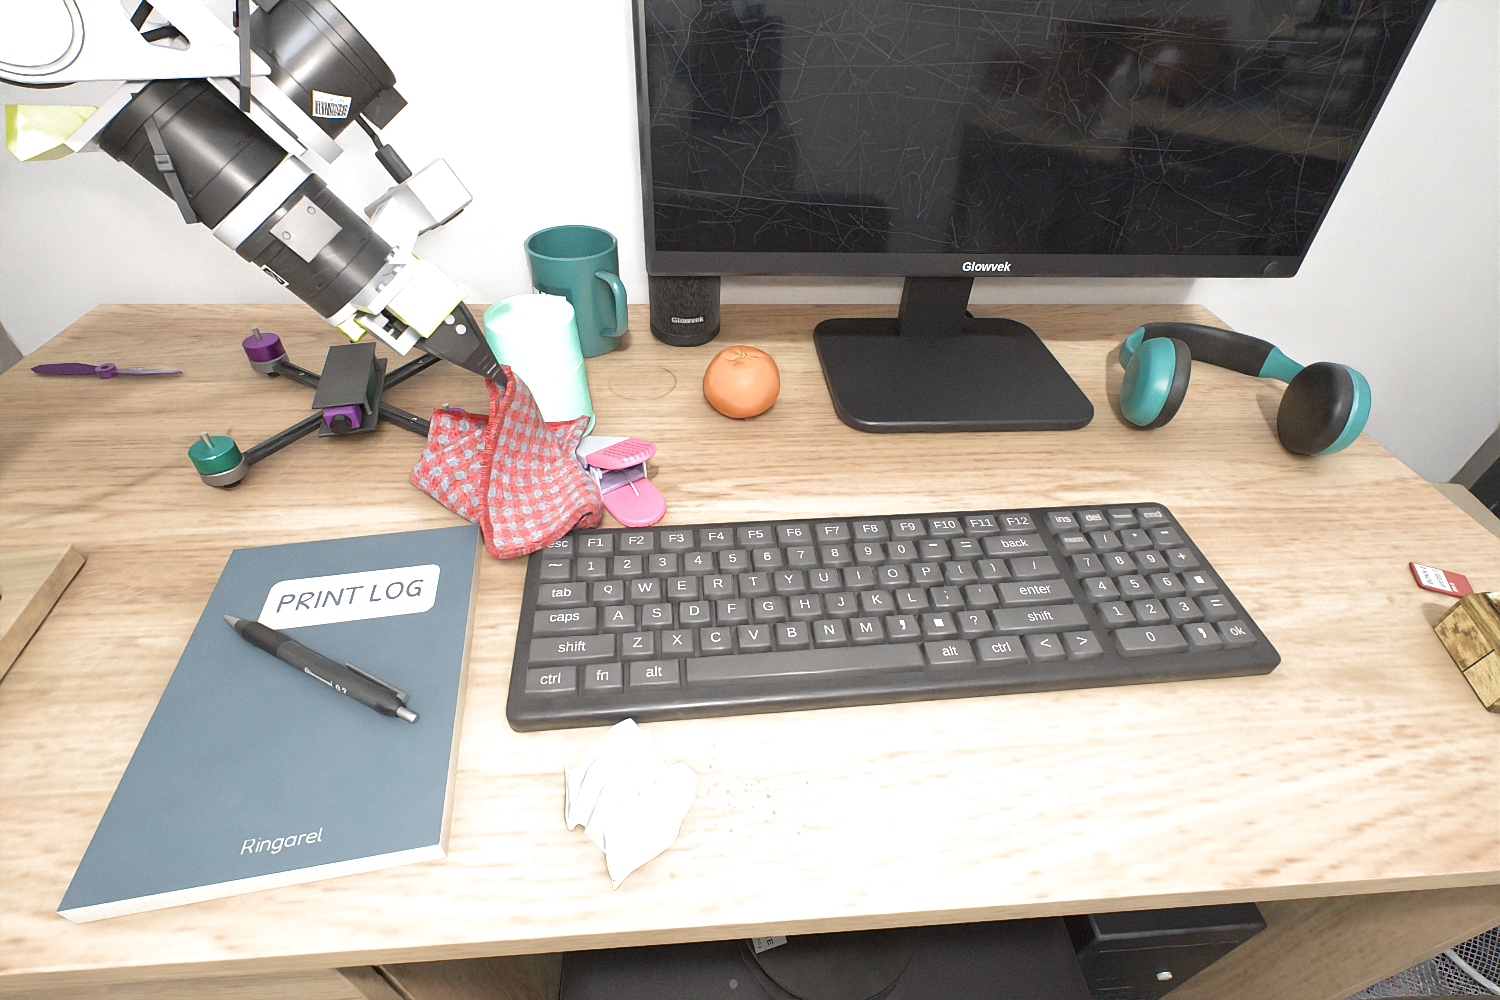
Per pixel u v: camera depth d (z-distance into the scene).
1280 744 0.376
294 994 0.365
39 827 0.321
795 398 0.617
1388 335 0.864
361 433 0.556
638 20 0.442
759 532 0.450
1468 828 0.345
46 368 0.601
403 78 0.611
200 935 0.291
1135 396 0.575
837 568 0.438
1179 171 0.522
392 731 0.348
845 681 0.381
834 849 0.326
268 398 0.588
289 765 0.333
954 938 0.555
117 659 0.390
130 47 0.274
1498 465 0.945
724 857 0.322
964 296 0.663
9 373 0.602
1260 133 0.510
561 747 0.360
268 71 0.303
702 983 0.526
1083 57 0.472
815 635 0.395
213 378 0.608
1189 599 0.425
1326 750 0.374
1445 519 0.524
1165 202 0.535
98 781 0.338
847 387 0.612
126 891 0.290
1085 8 0.455
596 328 0.639
